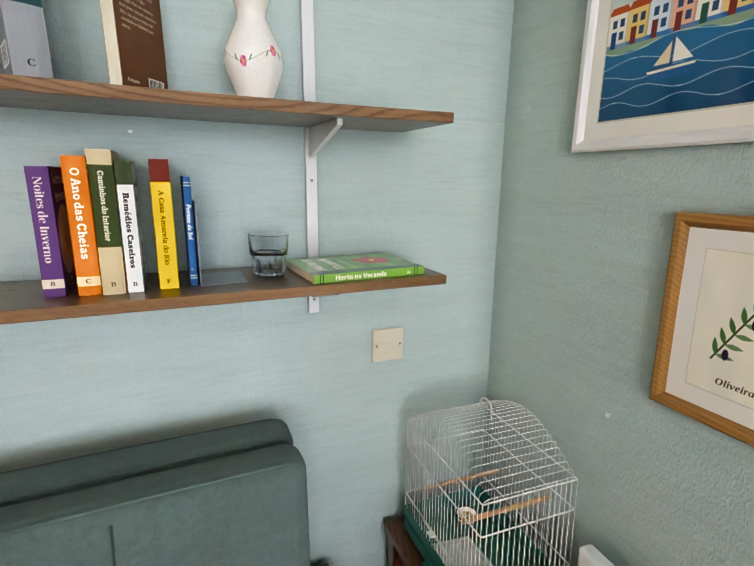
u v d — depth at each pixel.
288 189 0.964
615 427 0.916
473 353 1.244
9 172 0.782
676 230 0.759
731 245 0.698
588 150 0.905
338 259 0.961
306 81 0.924
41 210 0.676
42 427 0.876
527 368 1.132
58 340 0.857
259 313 0.992
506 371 1.205
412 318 1.146
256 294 0.758
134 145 0.842
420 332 1.164
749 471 0.711
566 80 0.960
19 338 0.834
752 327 0.682
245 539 0.773
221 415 1.004
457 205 1.132
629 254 0.858
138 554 0.711
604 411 0.936
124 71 0.689
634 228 0.845
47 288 0.698
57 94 0.611
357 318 1.086
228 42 0.757
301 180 0.971
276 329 1.014
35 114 0.780
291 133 0.944
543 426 0.999
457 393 1.249
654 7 0.779
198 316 0.944
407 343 1.155
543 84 1.017
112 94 0.629
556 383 1.048
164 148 0.861
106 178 0.689
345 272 0.832
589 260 0.939
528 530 1.179
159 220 0.737
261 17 0.763
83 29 0.783
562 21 0.960
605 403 0.932
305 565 0.825
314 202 0.979
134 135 0.839
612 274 0.893
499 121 1.131
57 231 0.692
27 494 0.733
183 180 0.751
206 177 0.898
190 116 0.802
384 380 1.150
